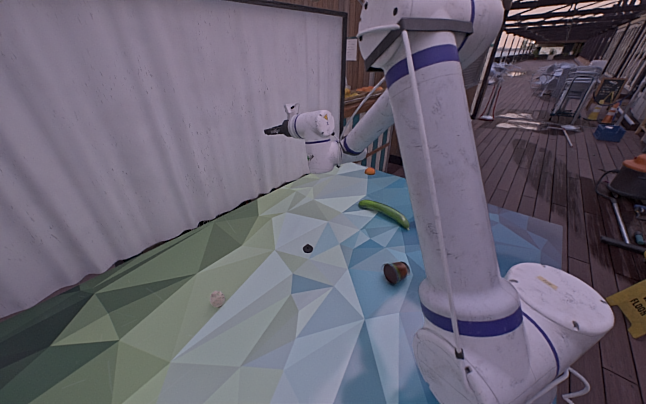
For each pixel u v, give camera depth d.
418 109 0.322
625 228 2.281
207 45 0.936
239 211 1.254
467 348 0.374
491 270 0.377
